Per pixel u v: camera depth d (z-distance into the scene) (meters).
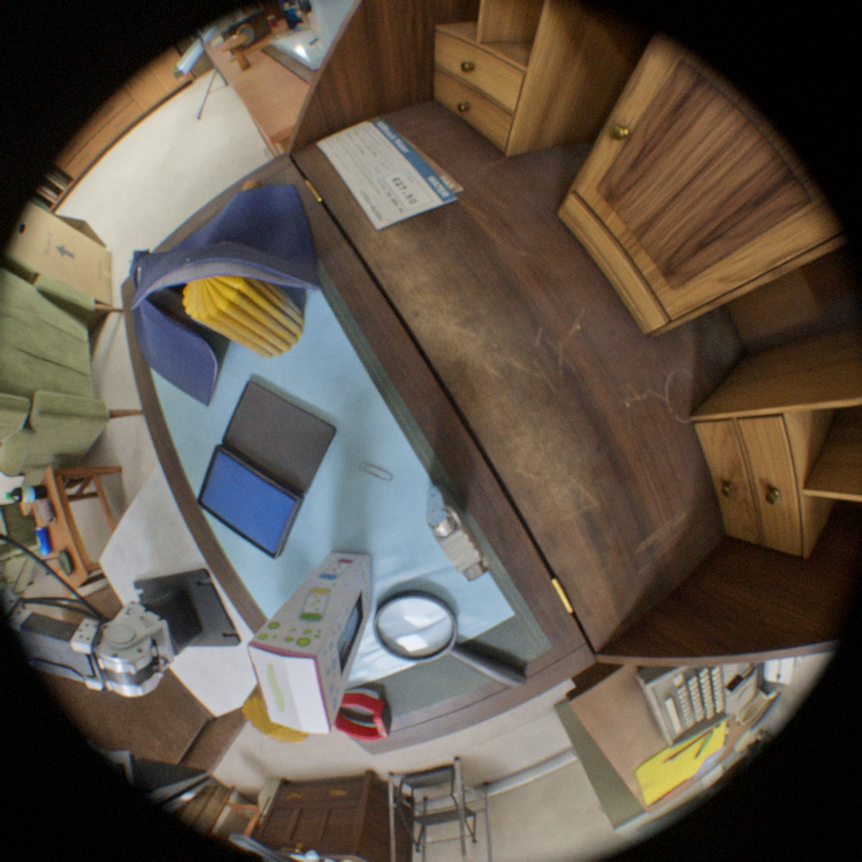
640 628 0.264
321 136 0.294
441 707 0.274
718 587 0.225
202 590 0.333
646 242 0.207
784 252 0.091
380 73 0.225
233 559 0.279
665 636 0.227
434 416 0.285
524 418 0.285
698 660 0.173
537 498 0.282
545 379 0.286
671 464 0.283
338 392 0.285
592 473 0.283
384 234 0.291
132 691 0.165
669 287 0.216
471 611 0.278
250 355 0.286
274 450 0.279
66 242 0.680
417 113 0.300
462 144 0.297
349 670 0.174
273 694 0.116
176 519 0.347
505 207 0.293
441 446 0.284
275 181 0.296
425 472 0.283
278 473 0.279
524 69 0.162
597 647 0.275
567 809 0.621
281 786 0.889
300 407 0.284
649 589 0.278
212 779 0.911
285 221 0.287
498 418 0.284
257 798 0.944
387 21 0.146
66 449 0.699
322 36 0.233
